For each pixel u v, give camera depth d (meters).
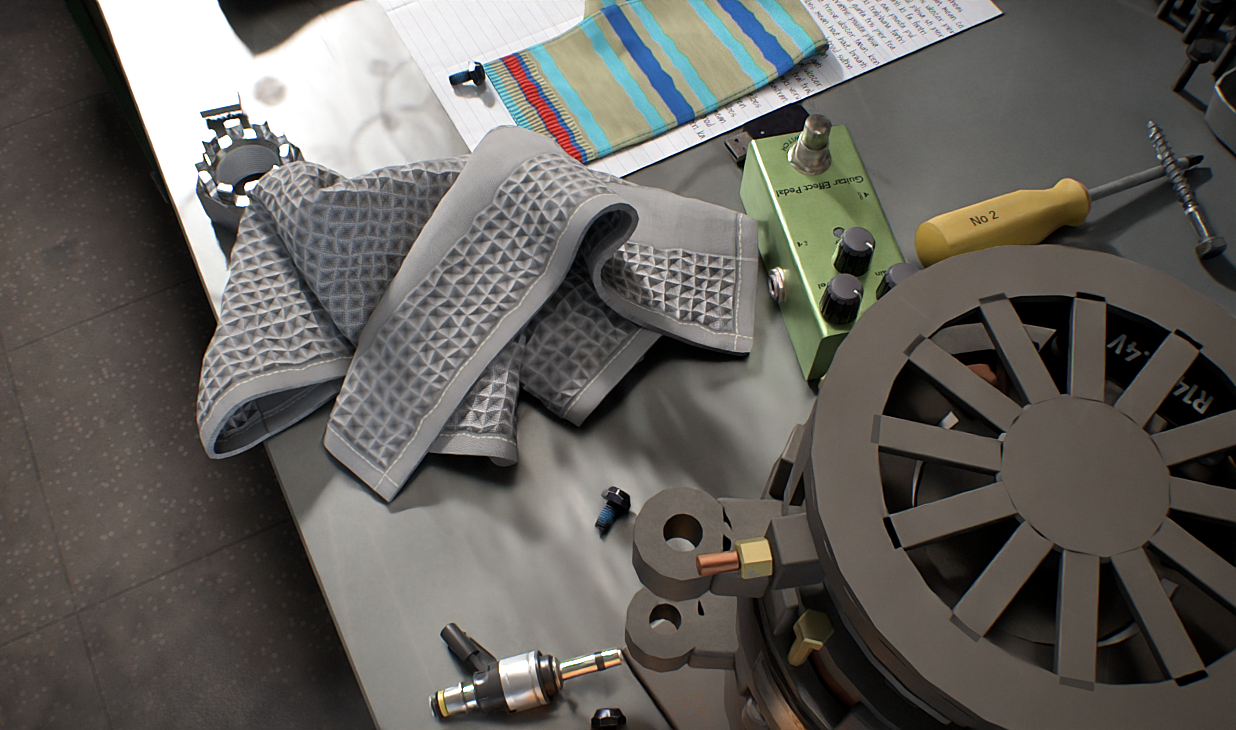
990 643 0.225
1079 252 0.271
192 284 1.564
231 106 0.561
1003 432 0.248
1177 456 0.245
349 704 1.291
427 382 0.471
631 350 0.483
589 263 0.476
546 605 0.449
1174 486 0.242
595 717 0.419
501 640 0.442
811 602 0.267
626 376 0.499
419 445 0.469
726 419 0.489
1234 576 0.232
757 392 0.495
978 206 0.511
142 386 1.487
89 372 1.496
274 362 0.470
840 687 0.277
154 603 1.346
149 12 0.605
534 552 0.460
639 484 0.474
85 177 1.653
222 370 0.466
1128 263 0.269
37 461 1.434
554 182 0.469
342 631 0.444
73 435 1.452
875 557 0.234
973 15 0.605
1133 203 0.546
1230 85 0.564
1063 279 0.267
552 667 0.418
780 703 0.298
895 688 0.255
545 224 0.469
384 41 0.594
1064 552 0.235
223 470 1.430
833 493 0.241
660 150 0.558
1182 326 0.261
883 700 0.256
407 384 0.471
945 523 0.237
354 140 0.562
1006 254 0.270
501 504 0.470
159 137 0.563
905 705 0.255
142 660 1.313
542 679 0.416
